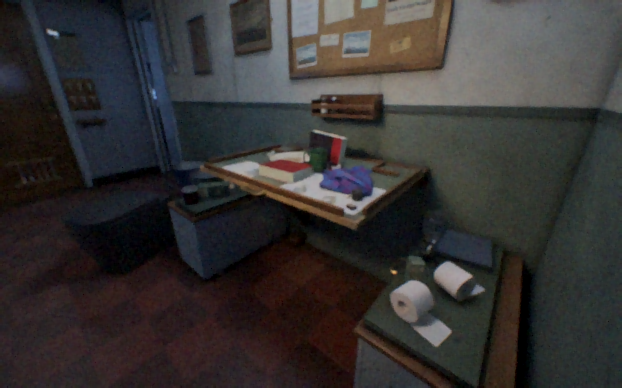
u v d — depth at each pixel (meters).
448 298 0.753
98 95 2.929
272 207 1.765
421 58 1.012
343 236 1.593
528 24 0.796
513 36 0.827
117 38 2.942
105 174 3.153
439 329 0.654
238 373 0.994
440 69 0.989
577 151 0.803
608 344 0.363
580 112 0.773
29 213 2.397
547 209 0.892
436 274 0.775
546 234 0.913
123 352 1.082
